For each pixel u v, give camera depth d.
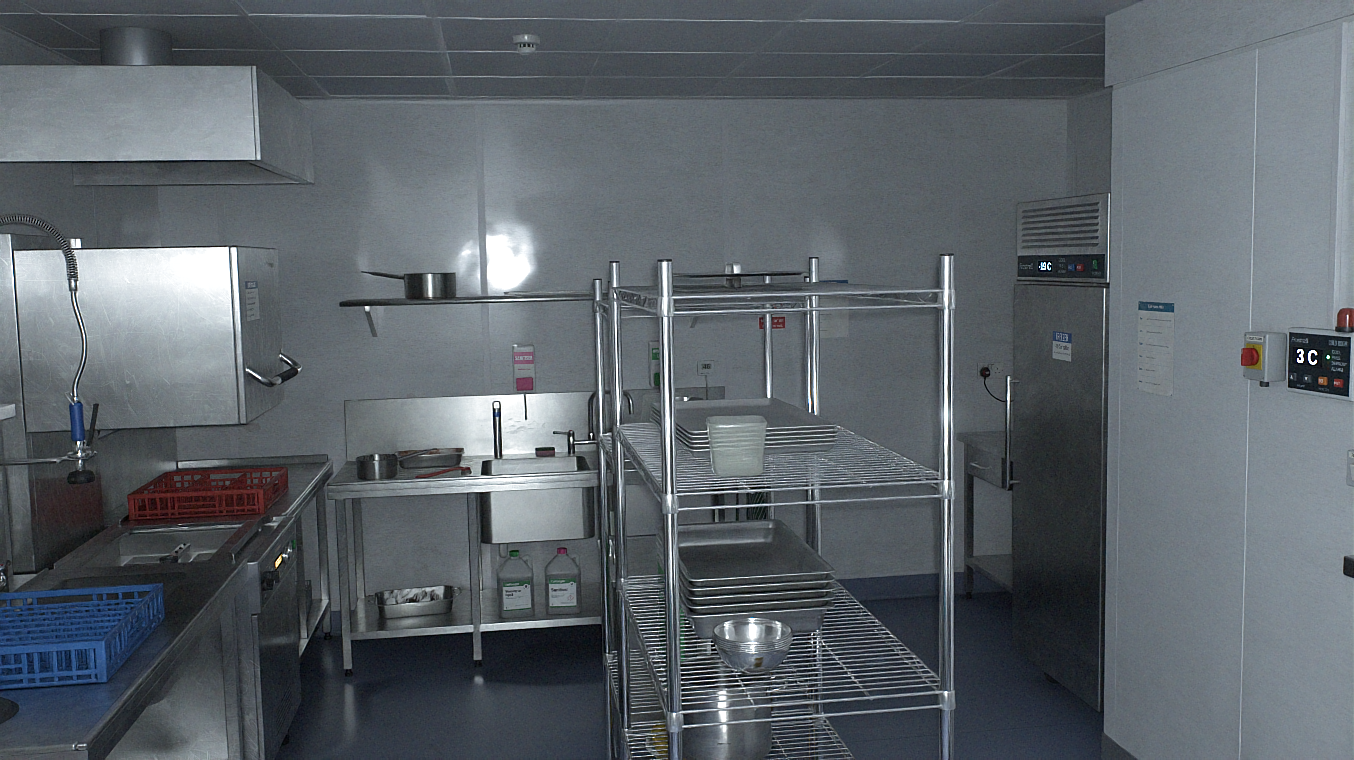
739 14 3.846
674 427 2.074
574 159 5.795
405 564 5.849
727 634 2.372
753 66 4.883
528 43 4.127
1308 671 3.105
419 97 5.574
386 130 5.649
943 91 5.745
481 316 5.796
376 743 4.482
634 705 3.692
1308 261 3.050
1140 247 3.847
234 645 3.749
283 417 5.697
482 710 4.793
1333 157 2.923
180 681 3.804
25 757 2.308
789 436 2.468
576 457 5.761
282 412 5.694
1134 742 3.992
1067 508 4.455
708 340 5.977
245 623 3.818
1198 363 3.549
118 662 2.805
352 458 5.744
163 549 4.366
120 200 4.970
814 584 2.519
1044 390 4.611
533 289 5.822
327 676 5.230
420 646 5.617
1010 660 5.253
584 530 5.334
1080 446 4.337
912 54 4.664
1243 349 3.174
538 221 5.796
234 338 3.743
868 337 6.102
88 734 2.367
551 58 4.593
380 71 4.814
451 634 5.790
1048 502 4.610
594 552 5.987
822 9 3.808
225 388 3.748
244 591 3.809
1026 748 4.314
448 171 5.710
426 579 5.871
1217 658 3.505
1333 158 2.923
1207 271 3.487
